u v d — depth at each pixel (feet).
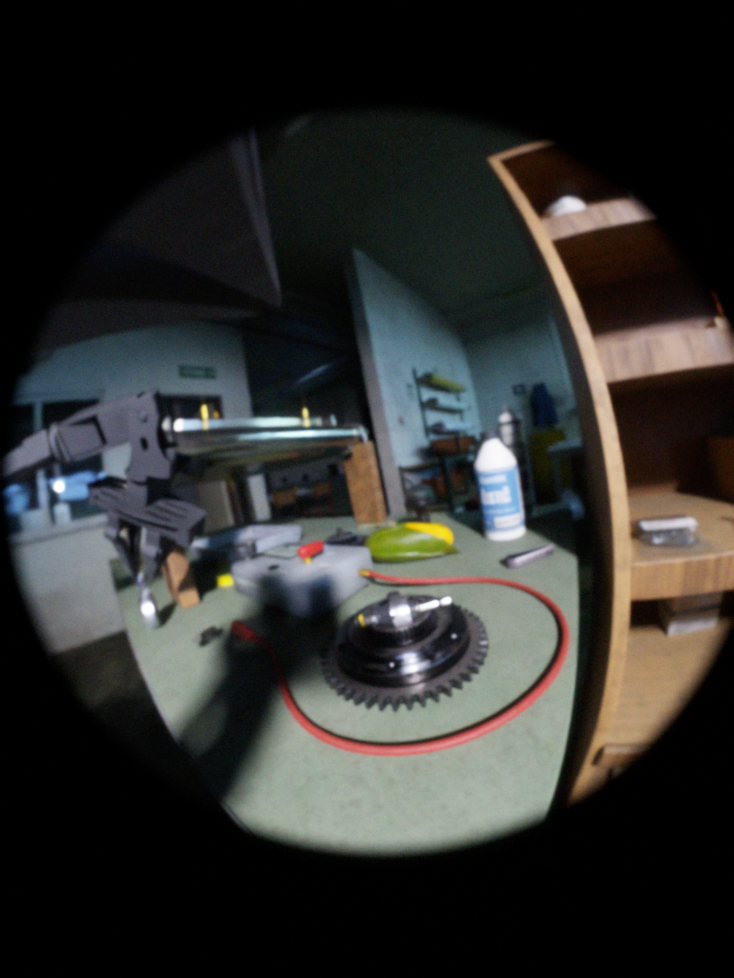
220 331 9.088
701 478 1.246
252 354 13.777
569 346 1.223
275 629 0.937
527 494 1.739
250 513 4.003
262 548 2.027
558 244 1.046
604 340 1.509
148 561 0.852
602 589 1.108
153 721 2.639
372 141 3.779
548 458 12.830
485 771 0.317
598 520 1.238
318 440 2.159
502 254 8.625
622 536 0.776
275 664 0.696
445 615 0.729
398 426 8.430
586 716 1.114
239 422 1.897
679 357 0.676
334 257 7.943
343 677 0.608
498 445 1.465
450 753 0.373
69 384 5.000
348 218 6.333
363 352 8.065
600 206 0.780
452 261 9.020
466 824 0.225
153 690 0.574
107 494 0.843
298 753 0.408
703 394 1.160
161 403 0.788
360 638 0.691
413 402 9.431
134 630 0.939
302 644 0.823
